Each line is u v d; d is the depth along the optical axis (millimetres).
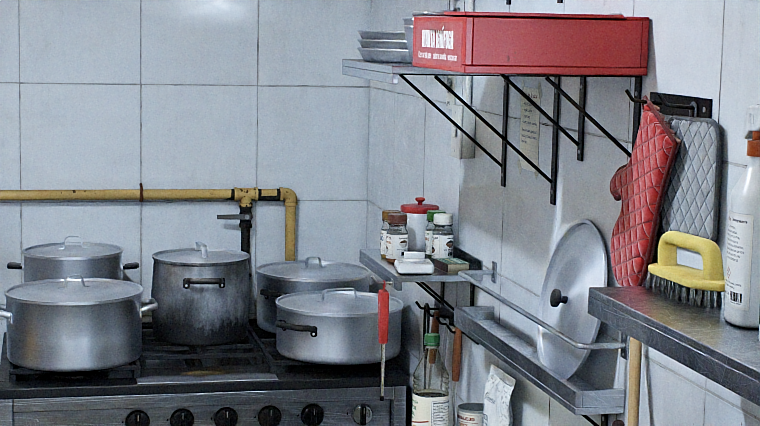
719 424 2112
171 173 4261
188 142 4260
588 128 2609
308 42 4297
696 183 2143
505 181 3078
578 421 2669
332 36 4310
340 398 3728
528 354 2700
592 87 2588
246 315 3985
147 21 4192
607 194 2523
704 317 1845
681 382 2237
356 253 4407
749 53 2014
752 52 2006
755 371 1569
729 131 2075
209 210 4298
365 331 3719
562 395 2496
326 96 4328
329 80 4324
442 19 2401
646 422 2368
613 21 2320
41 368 3593
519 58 2295
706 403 2153
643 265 2280
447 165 3517
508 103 3055
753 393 1573
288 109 4309
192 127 4257
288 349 3767
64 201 4206
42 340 3581
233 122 4280
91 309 3581
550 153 2805
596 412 2446
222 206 4304
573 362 2548
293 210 4308
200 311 3887
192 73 4237
